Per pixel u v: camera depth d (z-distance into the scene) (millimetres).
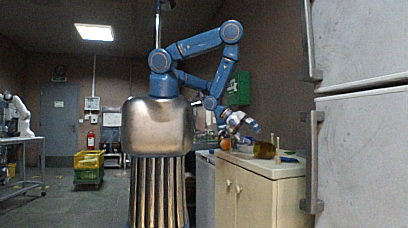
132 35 4221
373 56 387
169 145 969
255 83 2152
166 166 1022
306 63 504
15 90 4434
